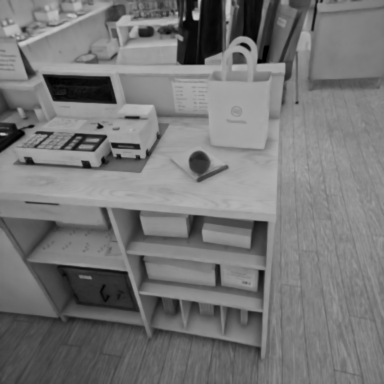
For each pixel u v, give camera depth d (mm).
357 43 3416
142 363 1512
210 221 1198
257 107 1079
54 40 4614
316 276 1801
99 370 1509
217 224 1183
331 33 3401
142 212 1198
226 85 1061
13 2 3946
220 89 1075
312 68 3630
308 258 1898
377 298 1688
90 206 1074
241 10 1568
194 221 1299
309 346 1520
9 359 1593
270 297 1717
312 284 1764
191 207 949
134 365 1509
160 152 1210
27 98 1560
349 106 3391
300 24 1542
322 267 1845
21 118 1525
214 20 1661
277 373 1442
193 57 1831
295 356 1490
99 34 5711
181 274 1342
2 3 3804
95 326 1670
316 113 3337
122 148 1167
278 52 1440
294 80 4086
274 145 1188
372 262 1856
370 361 1466
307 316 1628
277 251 1951
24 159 1197
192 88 1350
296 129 3113
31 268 1424
